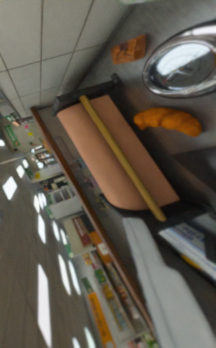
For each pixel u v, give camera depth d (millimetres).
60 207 3987
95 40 320
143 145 406
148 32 245
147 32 246
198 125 235
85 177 729
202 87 197
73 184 628
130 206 368
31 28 231
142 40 253
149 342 3201
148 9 228
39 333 2274
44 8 203
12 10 191
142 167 358
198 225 367
